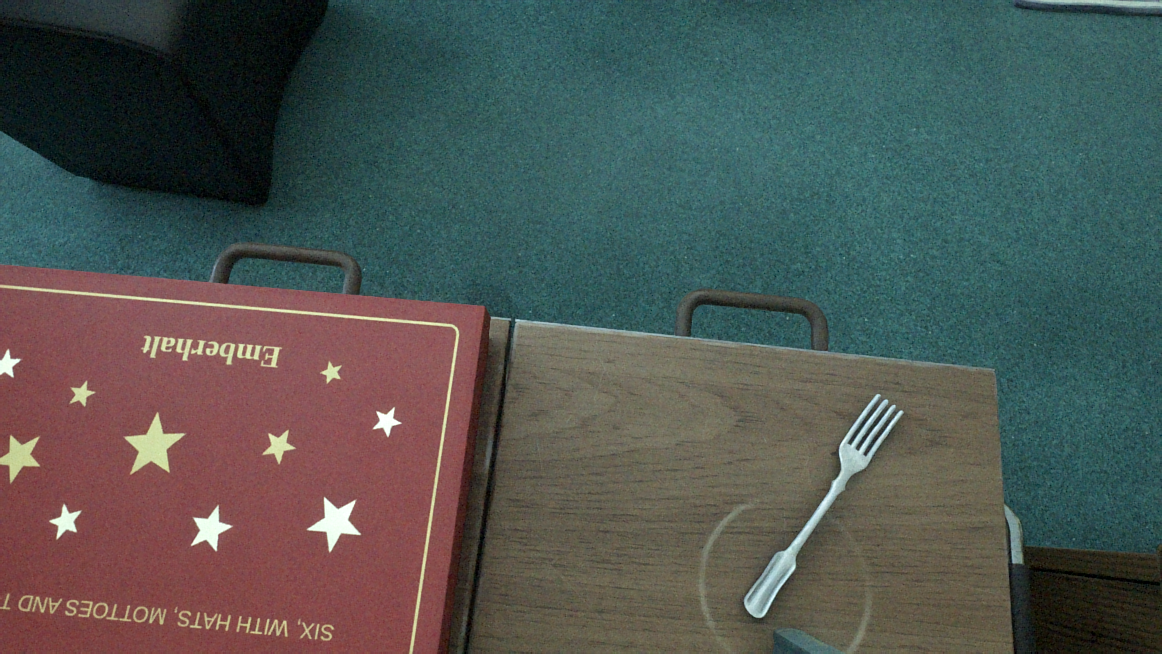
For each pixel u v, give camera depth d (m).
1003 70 1.415
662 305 1.268
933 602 0.439
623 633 0.434
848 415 0.473
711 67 1.415
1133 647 0.504
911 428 0.471
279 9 1.230
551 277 1.283
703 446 0.467
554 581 0.442
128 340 0.426
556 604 0.438
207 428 0.411
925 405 0.476
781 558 0.440
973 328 1.257
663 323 1.258
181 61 0.907
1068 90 1.402
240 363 0.422
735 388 0.479
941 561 0.446
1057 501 1.171
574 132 1.371
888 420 0.472
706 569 0.445
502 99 1.392
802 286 1.280
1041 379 1.231
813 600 0.439
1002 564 0.446
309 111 1.383
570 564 0.445
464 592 0.440
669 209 1.324
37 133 1.148
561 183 1.339
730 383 0.480
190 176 1.221
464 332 0.428
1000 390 1.225
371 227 1.311
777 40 1.435
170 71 0.906
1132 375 1.233
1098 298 1.275
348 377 0.420
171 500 0.399
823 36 1.438
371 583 0.386
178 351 0.424
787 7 1.458
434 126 1.374
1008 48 1.431
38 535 0.393
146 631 0.379
